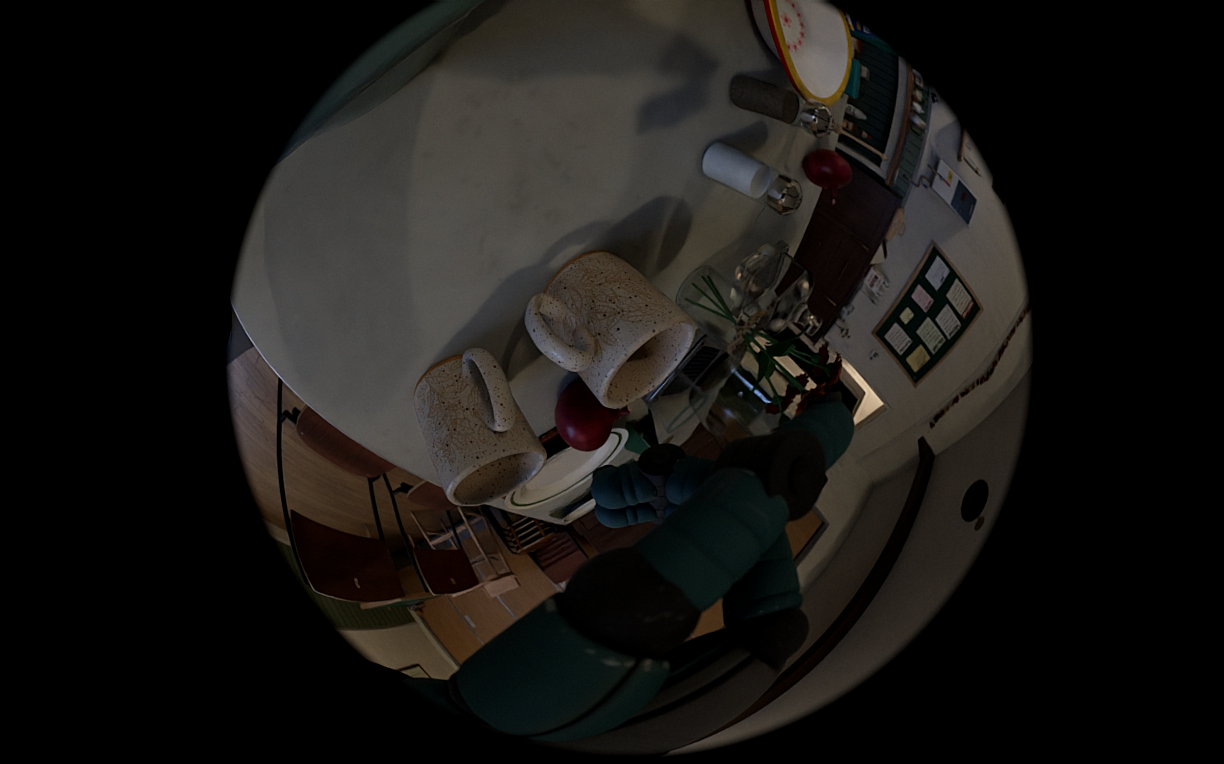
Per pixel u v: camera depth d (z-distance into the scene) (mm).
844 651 555
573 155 143
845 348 2411
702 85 139
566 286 196
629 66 106
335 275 85
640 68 110
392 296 125
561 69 91
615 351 171
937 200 855
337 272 86
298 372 84
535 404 312
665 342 239
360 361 128
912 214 1168
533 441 181
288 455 475
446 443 151
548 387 305
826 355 272
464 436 154
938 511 940
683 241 275
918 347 1598
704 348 477
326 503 800
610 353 172
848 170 246
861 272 1593
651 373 242
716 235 303
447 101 71
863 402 3242
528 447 172
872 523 1917
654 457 71
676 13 73
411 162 83
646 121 148
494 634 1547
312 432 309
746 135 205
